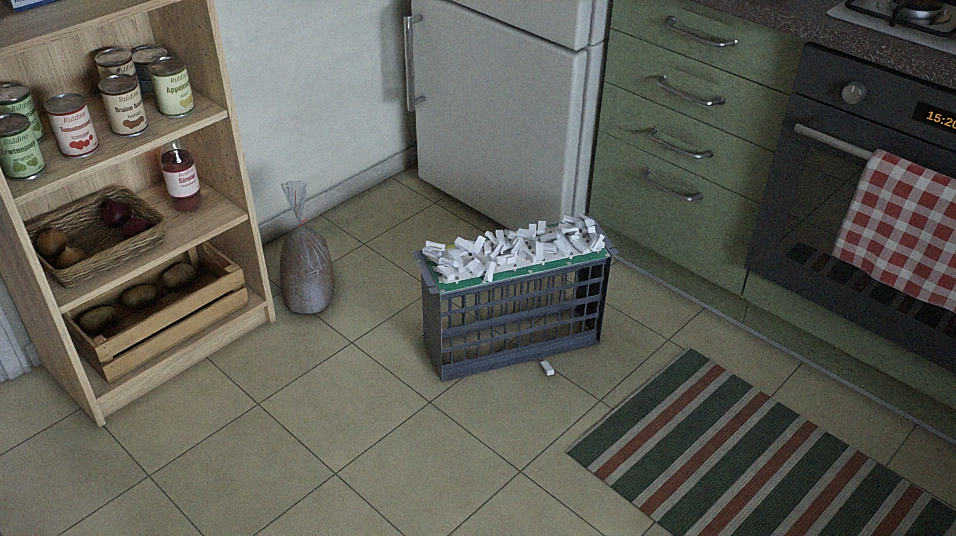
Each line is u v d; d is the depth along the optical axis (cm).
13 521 187.1
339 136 265.2
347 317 237.2
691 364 223.9
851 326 202.4
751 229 209.6
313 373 221.1
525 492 193.8
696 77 200.2
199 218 209.1
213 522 187.3
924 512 190.0
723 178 208.3
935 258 167.5
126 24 195.4
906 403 209.5
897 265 174.0
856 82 168.8
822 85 175.0
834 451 202.7
